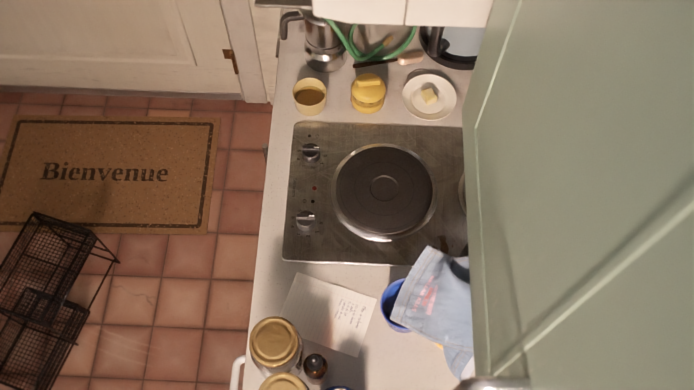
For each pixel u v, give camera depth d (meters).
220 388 1.903
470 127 0.564
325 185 1.196
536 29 0.365
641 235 0.220
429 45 1.222
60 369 1.907
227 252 2.096
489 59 0.493
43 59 2.185
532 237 0.357
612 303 0.245
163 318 1.998
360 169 1.197
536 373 0.340
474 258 0.523
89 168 2.231
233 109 2.348
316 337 1.070
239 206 2.171
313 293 1.105
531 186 0.363
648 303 0.216
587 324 0.270
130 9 1.946
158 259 2.086
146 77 2.266
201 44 2.088
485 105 0.502
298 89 1.271
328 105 1.281
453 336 0.983
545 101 0.342
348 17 0.522
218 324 1.989
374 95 1.222
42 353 1.913
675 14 0.205
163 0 1.908
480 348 0.486
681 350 0.193
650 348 0.213
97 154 2.256
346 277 1.119
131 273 2.065
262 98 2.323
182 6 1.930
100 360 1.940
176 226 2.132
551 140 0.329
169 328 1.984
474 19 0.518
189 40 2.072
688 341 0.189
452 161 1.218
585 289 0.271
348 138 1.241
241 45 2.058
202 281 2.052
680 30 0.201
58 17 1.993
